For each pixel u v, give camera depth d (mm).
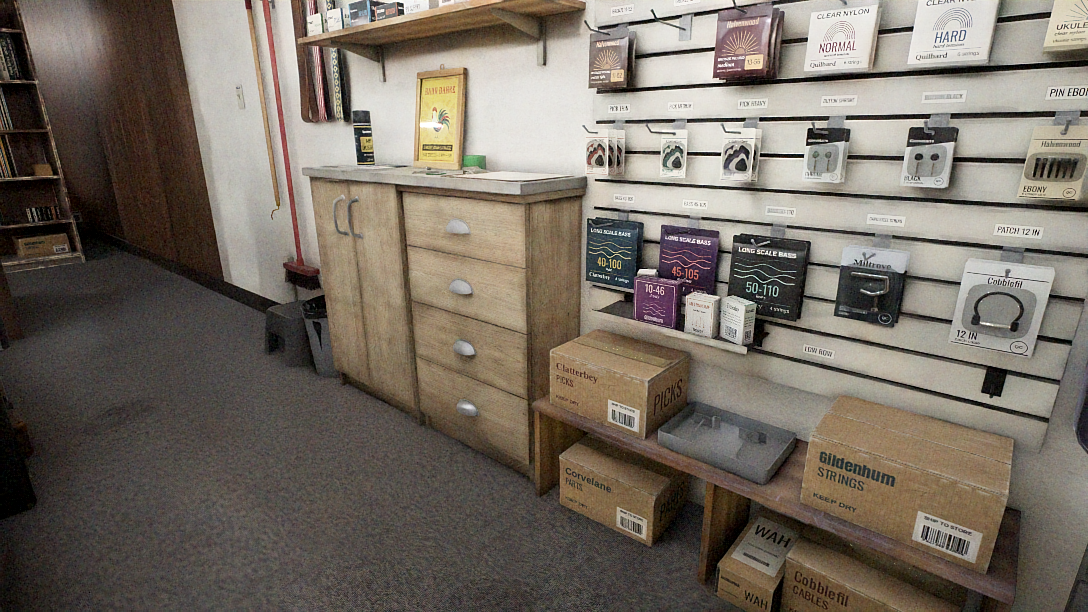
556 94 1586
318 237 2153
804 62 1143
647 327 1374
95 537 1486
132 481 1724
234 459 1835
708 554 1294
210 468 1787
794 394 1339
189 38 3114
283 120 2574
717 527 1306
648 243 1489
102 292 3775
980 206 1014
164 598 1290
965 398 1112
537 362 1599
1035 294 948
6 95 4402
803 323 1267
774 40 1117
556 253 1569
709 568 1320
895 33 1034
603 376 1391
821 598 1152
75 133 5289
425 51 1896
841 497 1067
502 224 1500
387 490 1670
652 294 1364
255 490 1676
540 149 1671
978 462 977
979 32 913
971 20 917
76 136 5291
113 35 3931
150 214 4348
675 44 1309
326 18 1899
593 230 1512
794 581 1185
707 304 1272
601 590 1301
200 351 2743
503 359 1628
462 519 1543
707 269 1356
